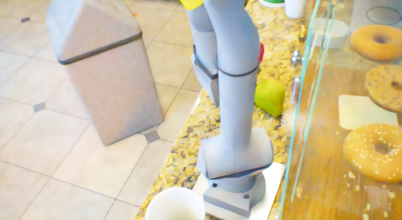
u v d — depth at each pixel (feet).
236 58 1.176
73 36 4.612
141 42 5.154
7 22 9.559
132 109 5.944
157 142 6.250
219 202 1.998
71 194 5.697
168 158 2.353
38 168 6.116
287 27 3.211
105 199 5.574
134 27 4.937
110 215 5.378
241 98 1.361
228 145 1.696
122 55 5.145
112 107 5.717
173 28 8.600
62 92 7.402
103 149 6.260
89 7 4.452
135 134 6.424
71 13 4.520
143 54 5.302
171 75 7.431
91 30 4.670
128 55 5.192
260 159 1.798
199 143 2.413
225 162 1.770
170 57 7.845
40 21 9.427
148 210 1.716
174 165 2.311
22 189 5.854
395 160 1.511
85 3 4.401
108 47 4.927
